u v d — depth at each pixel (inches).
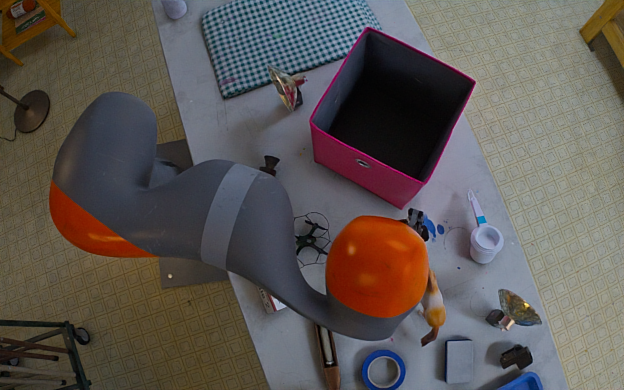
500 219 42.95
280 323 42.28
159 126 77.47
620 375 65.59
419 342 41.32
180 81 47.23
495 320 38.72
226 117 46.16
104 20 82.66
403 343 41.39
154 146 21.92
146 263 73.27
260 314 42.51
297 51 46.64
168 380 69.68
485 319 41.27
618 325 67.23
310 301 21.23
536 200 71.92
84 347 71.19
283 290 20.55
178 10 47.55
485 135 74.32
